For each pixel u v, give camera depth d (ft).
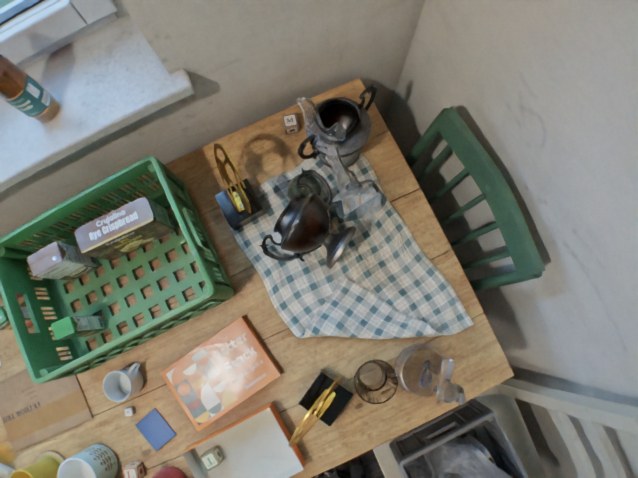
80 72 2.207
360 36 2.673
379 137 2.938
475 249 3.676
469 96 2.636
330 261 2.469
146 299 2.736
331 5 2.241
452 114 2.479
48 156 2.134
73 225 2.602
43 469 2.398
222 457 2.558
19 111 2.178
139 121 2.461
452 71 2.688
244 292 2.774
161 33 1.875
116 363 2.706
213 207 2.873
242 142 2.948
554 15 1.639
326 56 2.732
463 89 2.665
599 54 1.514
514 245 2.484
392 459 3.446
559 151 2.038
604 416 2.191
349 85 3.009
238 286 2.781
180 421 2.639
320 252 2.807
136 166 2.349
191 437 2.621
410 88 3.453
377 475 4.799
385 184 2.880
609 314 2.175
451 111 2.482
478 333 2.703
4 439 2.619
